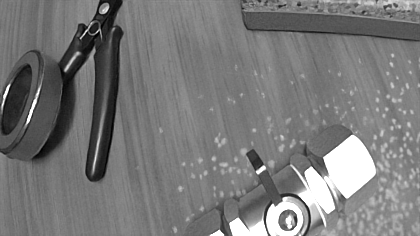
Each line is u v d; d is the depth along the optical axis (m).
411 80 0.134
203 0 0.169
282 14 0.139
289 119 0.142
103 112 0.151
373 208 0.123
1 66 0.192
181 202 0.141
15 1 0.210
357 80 0.140
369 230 0.121
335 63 0.145
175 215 0.140
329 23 0.139
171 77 0.159
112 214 0.146
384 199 0.123
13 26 0.201
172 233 0.138
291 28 0.149
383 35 0.140
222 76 0.154
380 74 0.138
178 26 0.167
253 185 0.137
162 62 0.163
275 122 0.143
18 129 0.134
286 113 0.143
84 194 0.151
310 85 0.144
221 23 0.162
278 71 0.149
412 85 0.133
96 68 0.160
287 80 0.147
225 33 0.160
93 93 0.167
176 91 0.157
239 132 0.145
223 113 0.149
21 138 0.133
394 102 0.133
